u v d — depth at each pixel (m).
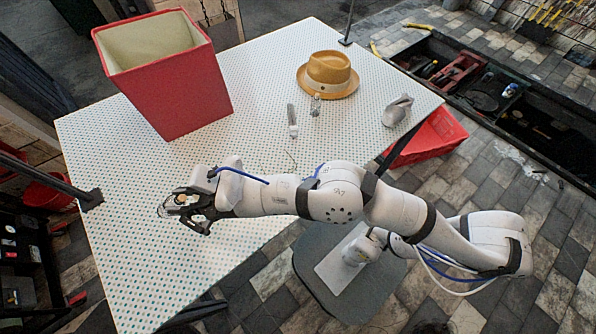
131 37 0.682
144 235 0.597
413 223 0.315
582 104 1.977
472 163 1.655
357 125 0.823
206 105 0.734
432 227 0.316
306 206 0.303
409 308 1.161
